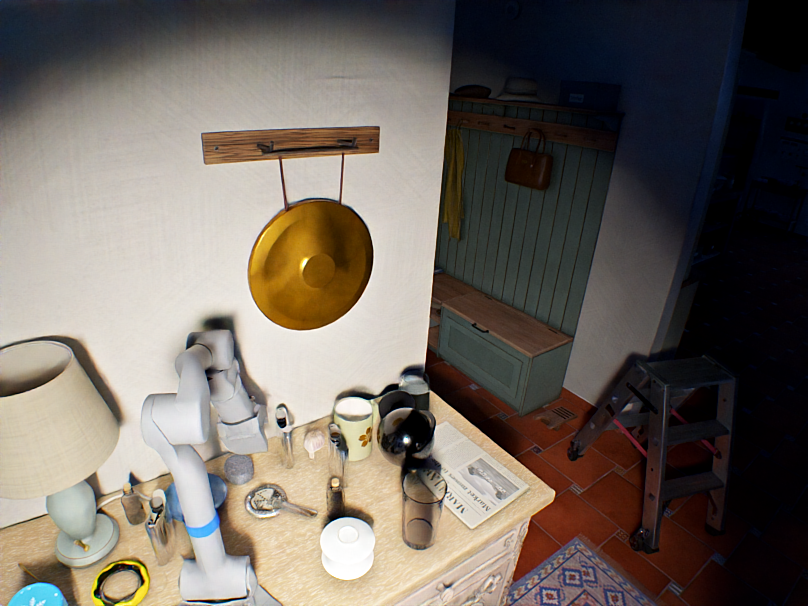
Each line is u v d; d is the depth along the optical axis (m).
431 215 1.264
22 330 0.820
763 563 1.901
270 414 1.218
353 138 0.961
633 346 2.570
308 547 0.935
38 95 0.703
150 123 0.817
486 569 1.113
